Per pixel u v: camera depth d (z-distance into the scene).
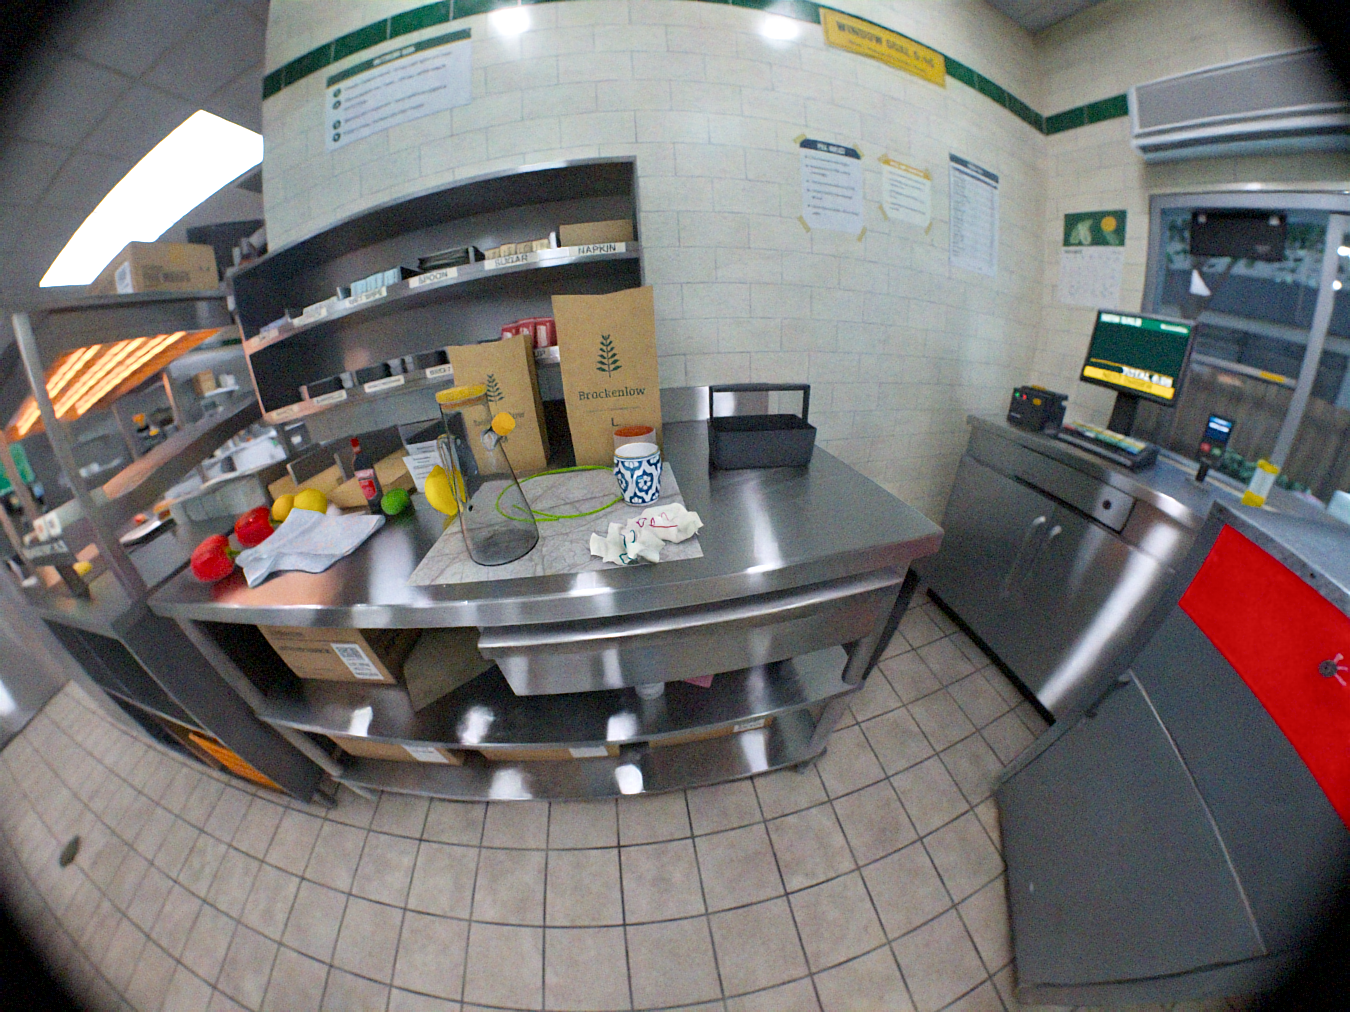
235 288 0.442
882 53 0.531
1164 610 0.282
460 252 0.620
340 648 0.533
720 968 0.397
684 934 0.475
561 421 0.928
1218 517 0.195
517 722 0.554
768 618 0.388
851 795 0.744
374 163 0.539
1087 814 0.286
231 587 0.325
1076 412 0.930
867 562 0.400
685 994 0.347
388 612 0.330
